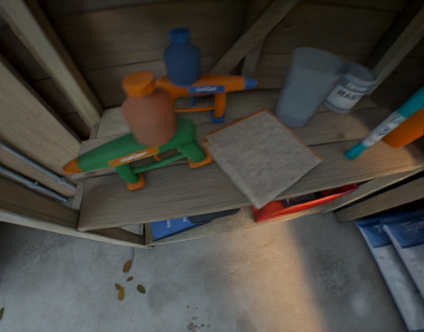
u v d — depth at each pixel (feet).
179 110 1.256
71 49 1.079
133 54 1.216
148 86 0.540
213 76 1.035
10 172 1.734
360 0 1.085
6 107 1.125
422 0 1.040
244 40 1.109
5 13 0.730
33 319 1.793
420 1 1.053
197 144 0.972
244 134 1.222
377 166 1.124
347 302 1.954
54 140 1.535
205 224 2.135
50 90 1.295
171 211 0.952
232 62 1.246
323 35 1.302
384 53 1.395
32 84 1.212
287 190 1.025
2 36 0.900
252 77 1.431
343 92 1.281
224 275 2.171
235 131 1.236
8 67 0.923
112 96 1.494
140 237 1.882
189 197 0.999
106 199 0.981
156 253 2.307
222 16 1.098
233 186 1.038
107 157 0.722
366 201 1.991
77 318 1.839
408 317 1.693
